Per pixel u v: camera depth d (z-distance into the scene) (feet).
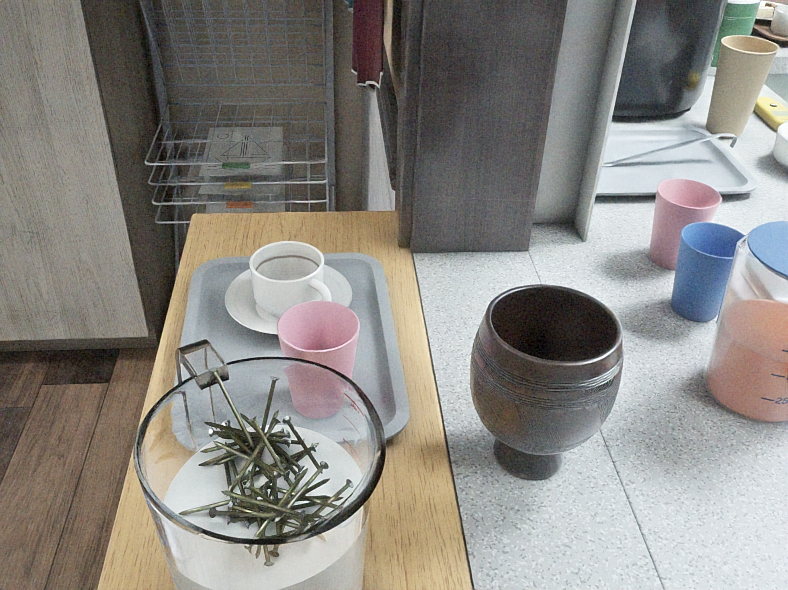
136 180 6.595
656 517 2.222
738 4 4.851
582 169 3.386
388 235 3.417
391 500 2.245
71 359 7.107
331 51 7.060
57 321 6.752
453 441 2.438
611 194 3.676
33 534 5.575
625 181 3.866
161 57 6.959
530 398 2.002
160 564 2.053
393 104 3.897
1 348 7.142
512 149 3.048
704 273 2.815
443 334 2.868
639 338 2.882
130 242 6.366
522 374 1.986
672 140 4.276
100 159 5.886
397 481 2.302
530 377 1.978
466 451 2.406
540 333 2.355
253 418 1.705
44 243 6.281
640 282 3.177
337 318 2.468
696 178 3.914
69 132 5.740
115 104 5.990
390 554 2.098
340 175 8.040
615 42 2.978
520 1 2.709
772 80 5.703
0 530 5.595
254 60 7.125
